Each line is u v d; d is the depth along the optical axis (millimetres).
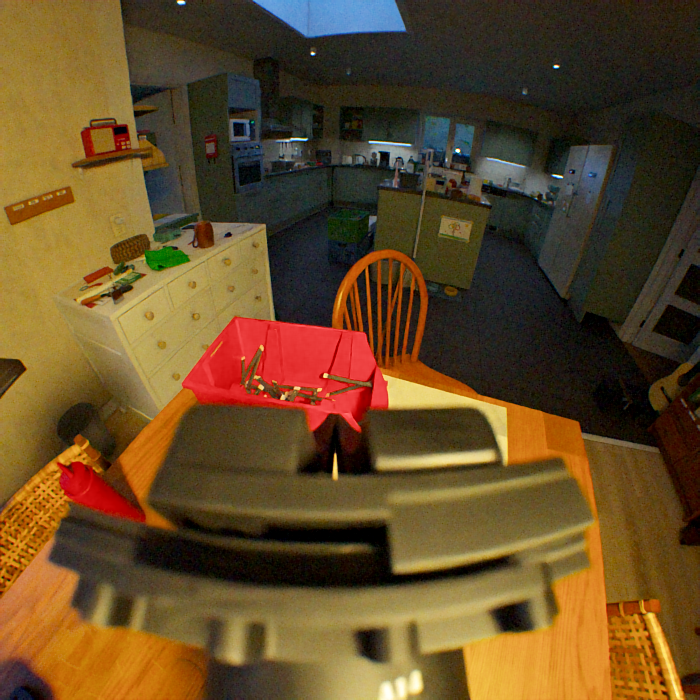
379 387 546
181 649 234
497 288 2918
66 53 547
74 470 260
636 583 712
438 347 2029
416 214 2522
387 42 2227
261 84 2958
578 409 1575
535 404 1615
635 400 1404
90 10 523
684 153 1190
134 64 1470
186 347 1197
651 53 999
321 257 3262
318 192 4883
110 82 780
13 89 455
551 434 557
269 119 3227
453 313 2415
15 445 793
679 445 1065
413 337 2108
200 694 194
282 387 633
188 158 2574
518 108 3746
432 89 4045
